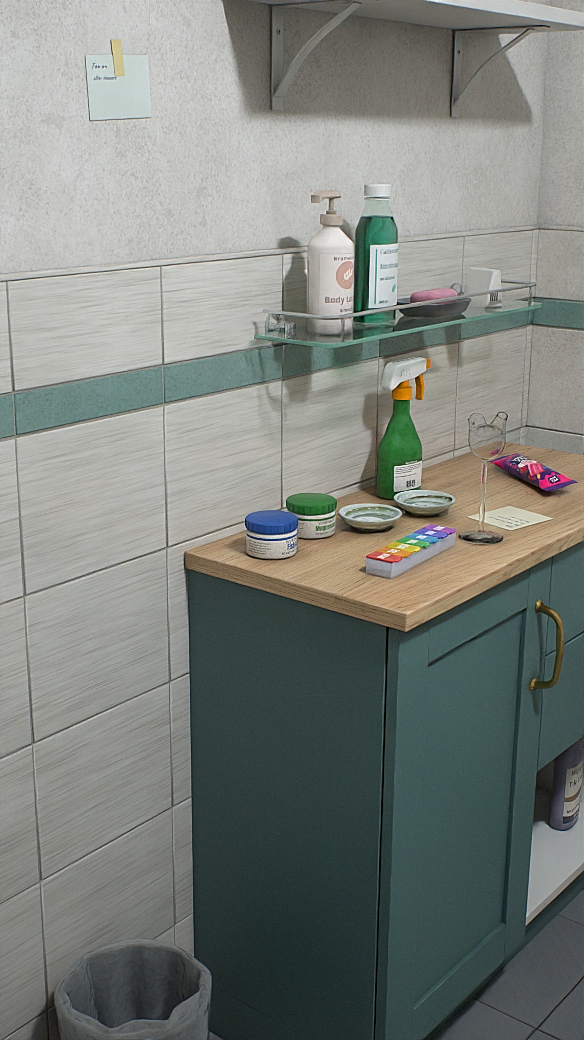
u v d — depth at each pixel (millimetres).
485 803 1877
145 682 1763
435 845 1774
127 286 1595
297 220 1851
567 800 2352
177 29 1594
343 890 1732
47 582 1582
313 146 1849
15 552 1531
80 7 1467
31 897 1664
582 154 2332
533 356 2476
